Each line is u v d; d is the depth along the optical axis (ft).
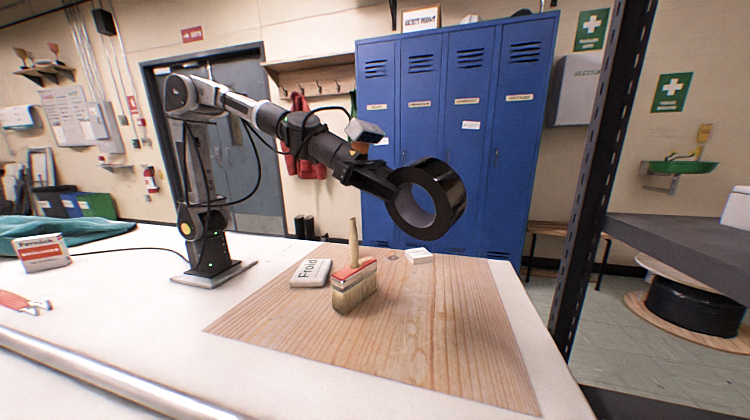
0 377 1.013
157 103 9.401
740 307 3.942
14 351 1.151
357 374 1.019
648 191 5.694
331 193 8.098
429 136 5.258
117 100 9.717
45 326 1.321
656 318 4.618
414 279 1.770
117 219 11.818
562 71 5.219
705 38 4.778
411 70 5.010
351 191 7.871
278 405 0.895
